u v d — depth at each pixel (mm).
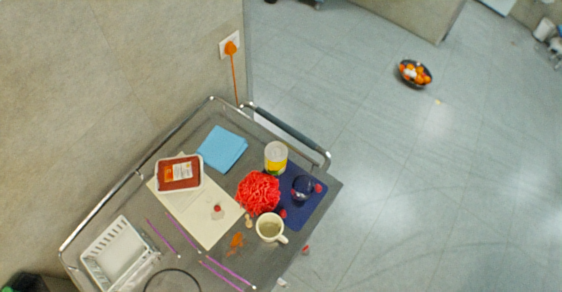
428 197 1950
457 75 2713
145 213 831
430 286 1606
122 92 764
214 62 1090
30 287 697
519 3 3584
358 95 2423
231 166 938
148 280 717
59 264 836
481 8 3783
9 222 563
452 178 2044
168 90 948
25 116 503
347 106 2348
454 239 1780
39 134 564
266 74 2485
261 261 784
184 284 731
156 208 843
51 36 470
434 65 2755
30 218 636
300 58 2623
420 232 1807
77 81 600
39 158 594
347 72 2566
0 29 352
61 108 594
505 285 1580
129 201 846
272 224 837
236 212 856
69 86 585
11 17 361
